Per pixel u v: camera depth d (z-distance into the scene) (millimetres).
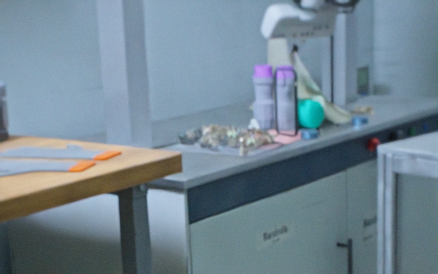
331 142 2430
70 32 2617
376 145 2588
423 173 2166
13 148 2022
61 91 2623
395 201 2271
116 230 2211
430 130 2852
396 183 2258
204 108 3086
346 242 2581
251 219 2243
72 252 2330
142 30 2256
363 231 2643
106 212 2218
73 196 1685
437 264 3017
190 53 2997
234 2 3123
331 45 2932
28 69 2527
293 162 2342
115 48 2240
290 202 2354
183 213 2064
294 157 2343
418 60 3700
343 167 2518
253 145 2260
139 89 2276
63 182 1667
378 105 2906
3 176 1735
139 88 2276
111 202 2199
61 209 2317
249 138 2300
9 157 1915
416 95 3740
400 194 2267
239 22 3157
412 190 2823
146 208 1910
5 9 2445
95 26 2683
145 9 2821
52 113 2609
